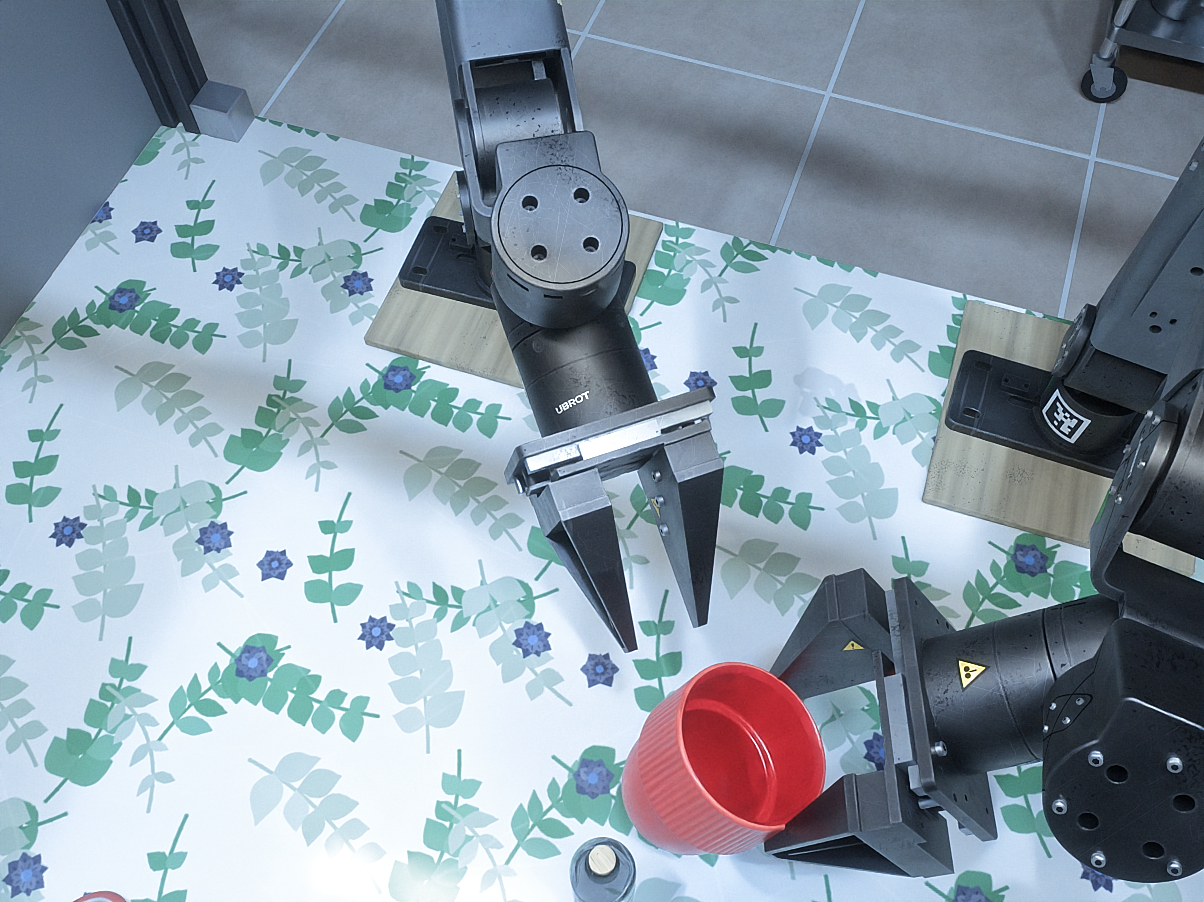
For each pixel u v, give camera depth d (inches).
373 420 35.83
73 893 28.83
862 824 18.77
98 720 31.06
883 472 34.79
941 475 34.27
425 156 79.31
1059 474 34.27
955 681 19.27
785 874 28.96
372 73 83.49
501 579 33.09
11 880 28.99
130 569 33.31
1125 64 83.51
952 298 38.11
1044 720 17.42
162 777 30.28
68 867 29.14
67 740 30.79
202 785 30.16
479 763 30.41
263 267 38.94
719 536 33.74
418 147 79.74
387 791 30.06
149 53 39.58
